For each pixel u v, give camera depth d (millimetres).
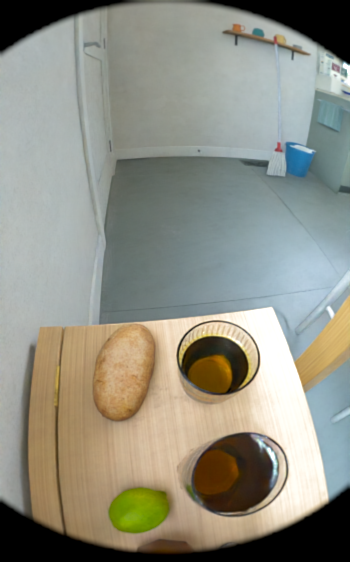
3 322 278
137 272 1069
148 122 1812
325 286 1011
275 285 1018
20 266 346
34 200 402
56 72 410
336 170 1658
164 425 263
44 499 175
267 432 248
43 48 296
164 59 1388
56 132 492
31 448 224
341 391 661
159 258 1129
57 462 222
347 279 576
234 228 1297
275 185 1724
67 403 277
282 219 1383
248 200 1522
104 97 1263
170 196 1527
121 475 215
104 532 153
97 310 884
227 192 1586
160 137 1928
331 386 682
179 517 175
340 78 1284
